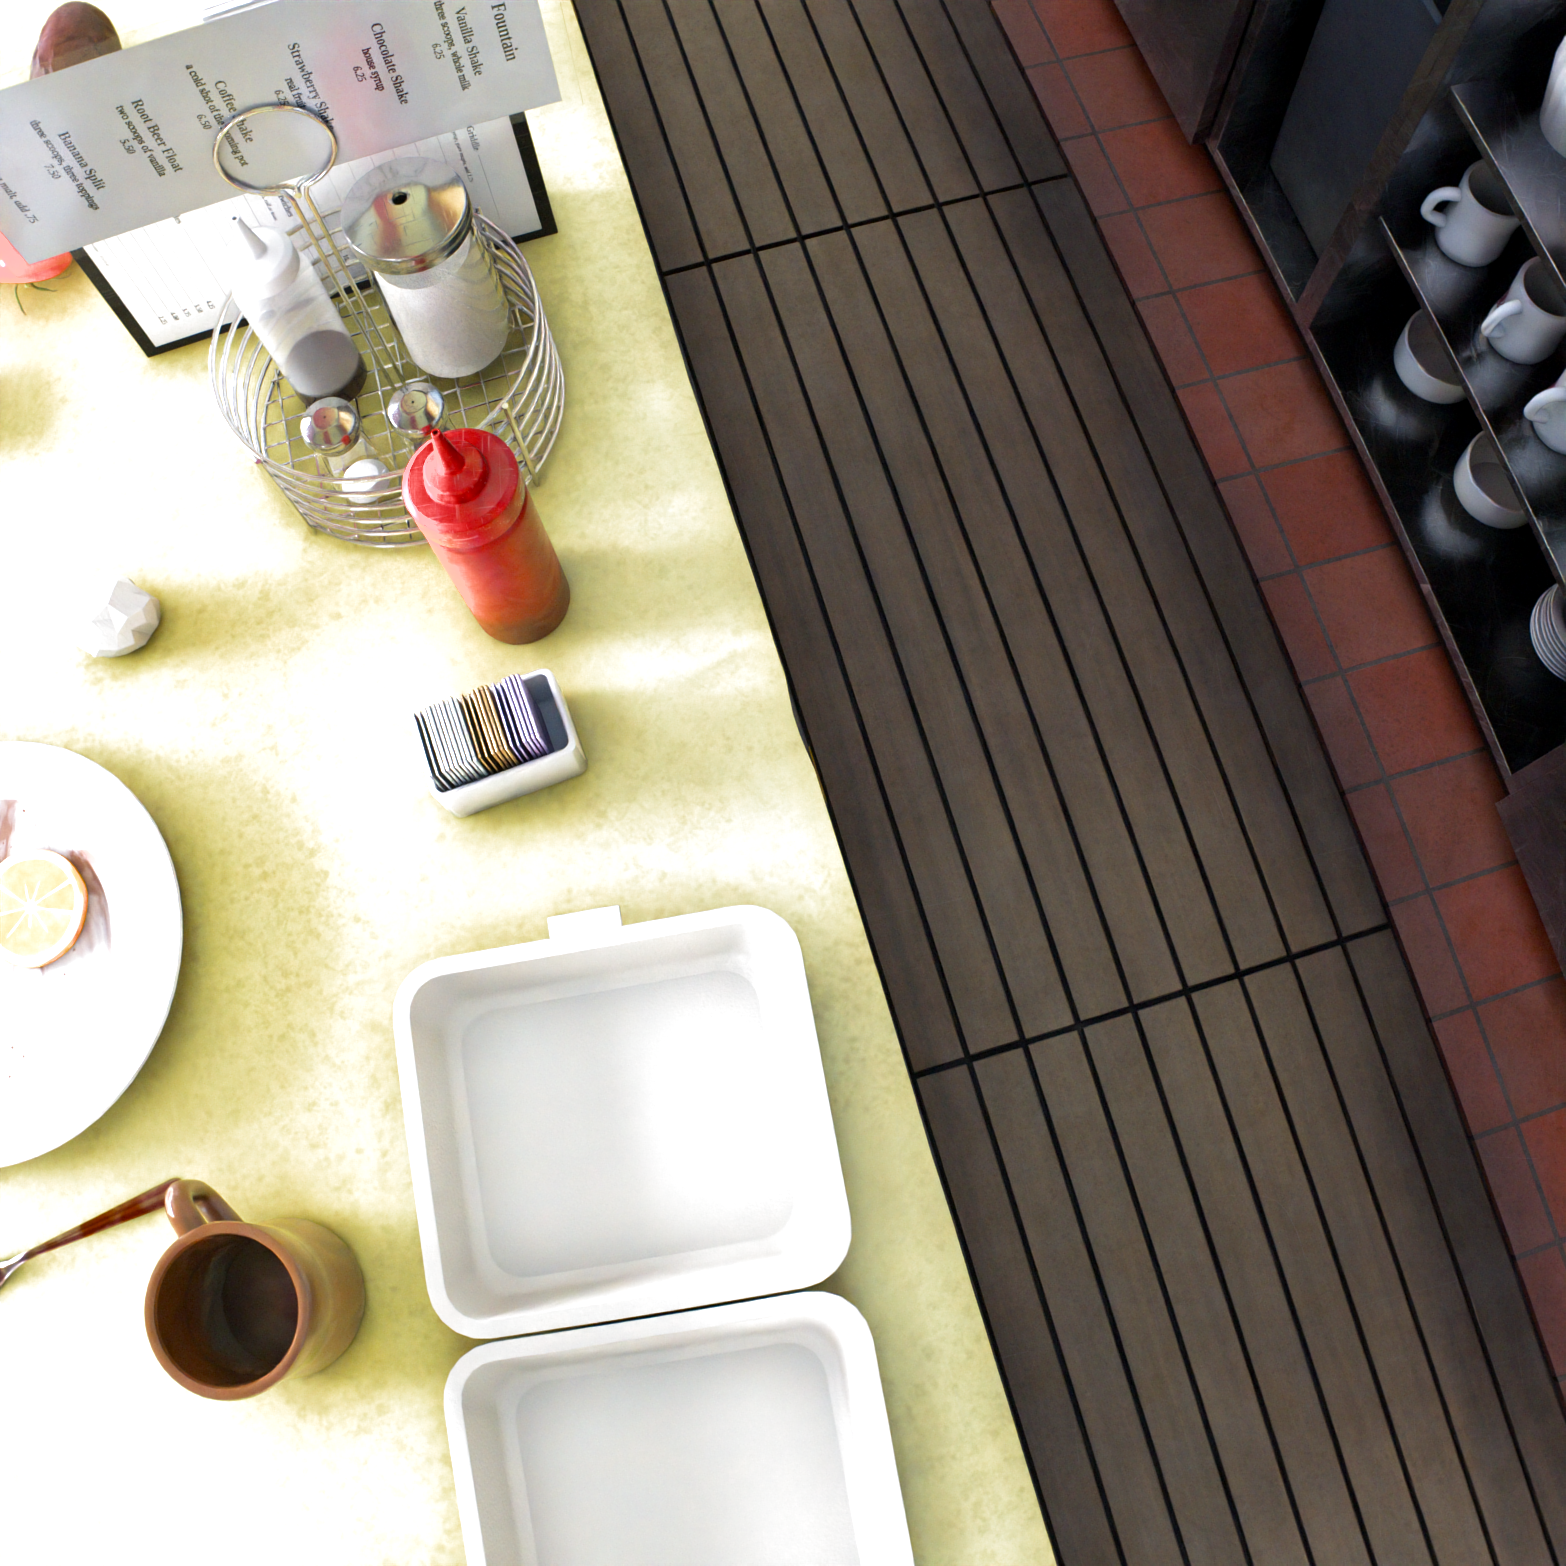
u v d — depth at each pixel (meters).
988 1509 0.704
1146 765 1.774
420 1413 0.729
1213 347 1.929
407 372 0.896
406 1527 0.713
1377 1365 1.570
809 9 2.123
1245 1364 1.579
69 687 0.849
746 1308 0.700
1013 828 1.772
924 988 1.714
